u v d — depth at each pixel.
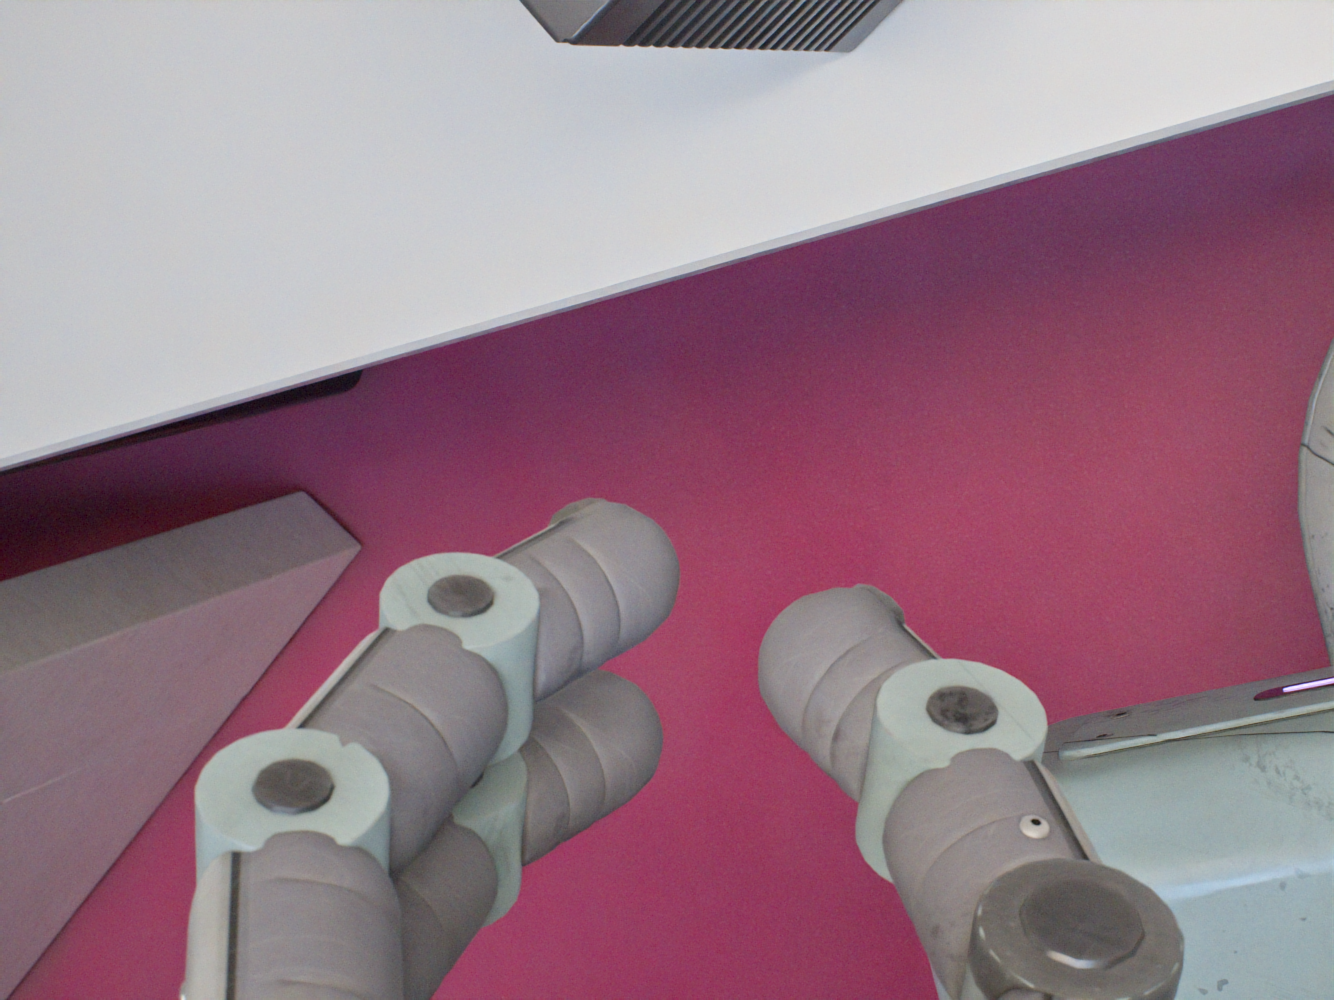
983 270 1.258
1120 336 1.245
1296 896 0.406
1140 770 0.423
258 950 0.198
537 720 0.254
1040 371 1.258
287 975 0.196
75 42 0.507
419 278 0.495
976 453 1.272
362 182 0.495
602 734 0.256
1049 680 1.278
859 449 1.287
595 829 1.354
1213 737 0.429
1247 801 0.410
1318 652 1.241
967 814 0.235
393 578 0.237
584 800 0.254
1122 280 1.241
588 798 0.254
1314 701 0.429
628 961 1.359
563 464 1.330
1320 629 1.239
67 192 0.512
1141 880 0.413
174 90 0.503
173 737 1.334
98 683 1.171
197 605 1.205
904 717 0.244
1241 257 1.225
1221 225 1.225
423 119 0.490
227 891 0.204
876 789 0.246
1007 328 1.259
